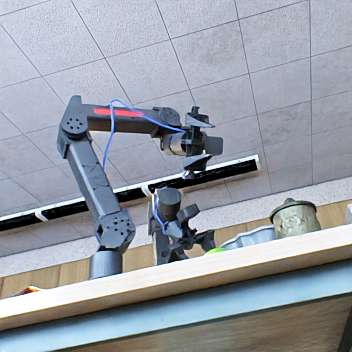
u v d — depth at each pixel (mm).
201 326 799
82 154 783
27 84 2779
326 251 533
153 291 575
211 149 922
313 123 3578
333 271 559
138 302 603
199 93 3073
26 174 3640
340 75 3116
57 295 575
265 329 909
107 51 2637
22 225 4240
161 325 573
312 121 3552
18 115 3013
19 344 609
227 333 889
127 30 2525
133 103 3069
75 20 2418
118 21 2463
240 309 559
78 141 803
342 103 3401
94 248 4725
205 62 2826
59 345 592
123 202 4282
